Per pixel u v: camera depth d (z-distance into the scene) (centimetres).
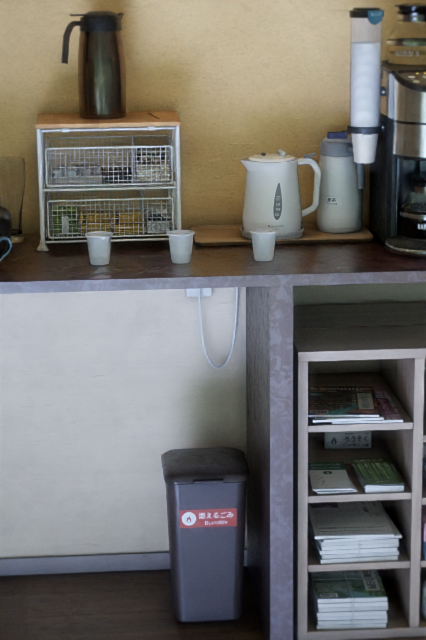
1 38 428.2
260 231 403.5
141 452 458.6
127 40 430.9
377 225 425.7
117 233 418.0
